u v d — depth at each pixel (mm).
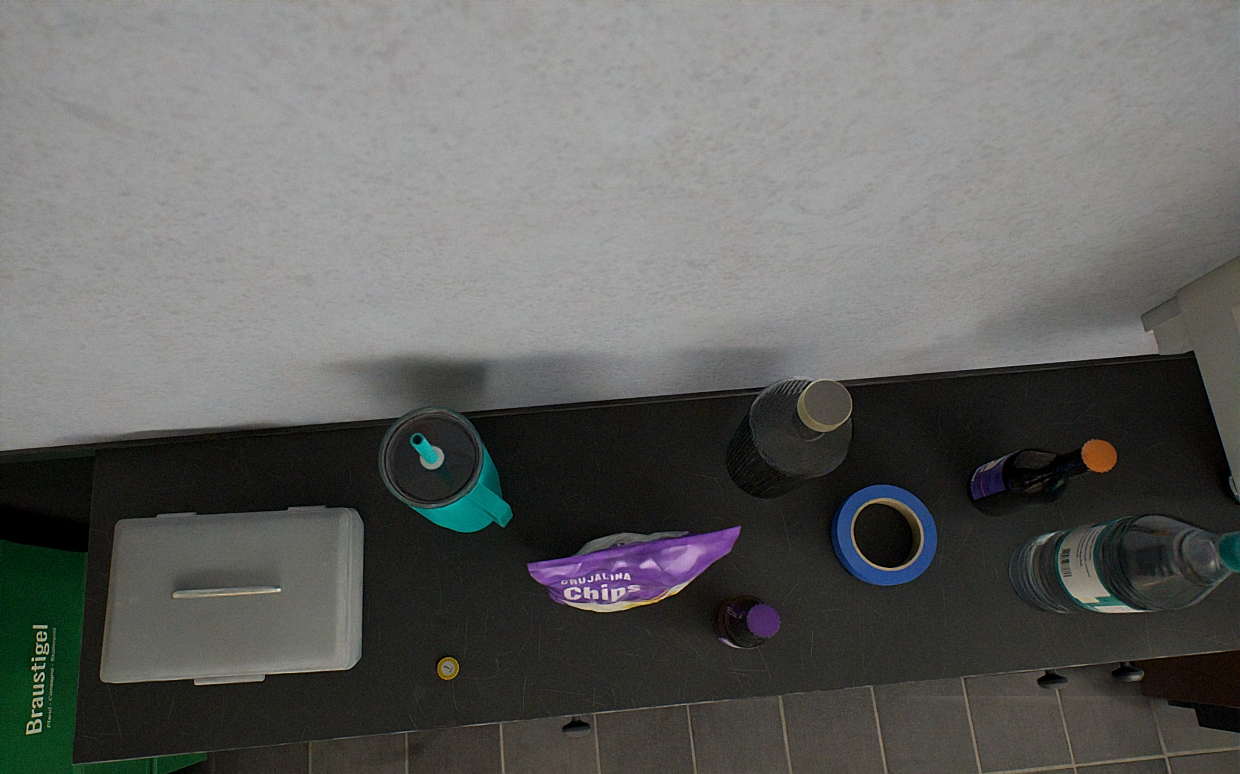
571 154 480
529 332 759
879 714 1873
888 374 1016
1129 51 434
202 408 893
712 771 1835
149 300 619
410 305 673
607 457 1001
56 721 1318
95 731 908
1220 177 584
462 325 726
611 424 1012
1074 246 680
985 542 979
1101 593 806
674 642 943
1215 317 764
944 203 584
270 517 895
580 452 1002
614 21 377
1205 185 594
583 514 981
